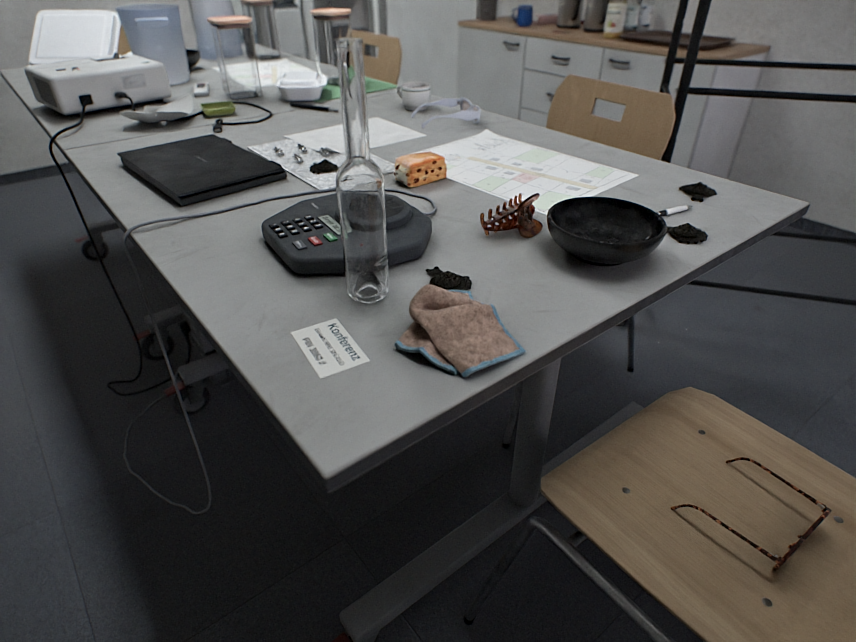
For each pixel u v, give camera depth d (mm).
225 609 1135
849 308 2060
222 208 982
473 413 1605
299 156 1177
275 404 566
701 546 748
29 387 1702
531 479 1107
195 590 1169
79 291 2169
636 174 1122
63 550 1247
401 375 603
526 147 1270
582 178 1103
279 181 1093
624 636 1090
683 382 1716
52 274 2280
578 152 1240
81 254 2425
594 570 742
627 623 1111
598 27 2804
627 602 707
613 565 1214
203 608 1137
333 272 775
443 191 1048
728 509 797
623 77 2574
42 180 3175
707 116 2388
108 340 1902
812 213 2561
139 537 1273
